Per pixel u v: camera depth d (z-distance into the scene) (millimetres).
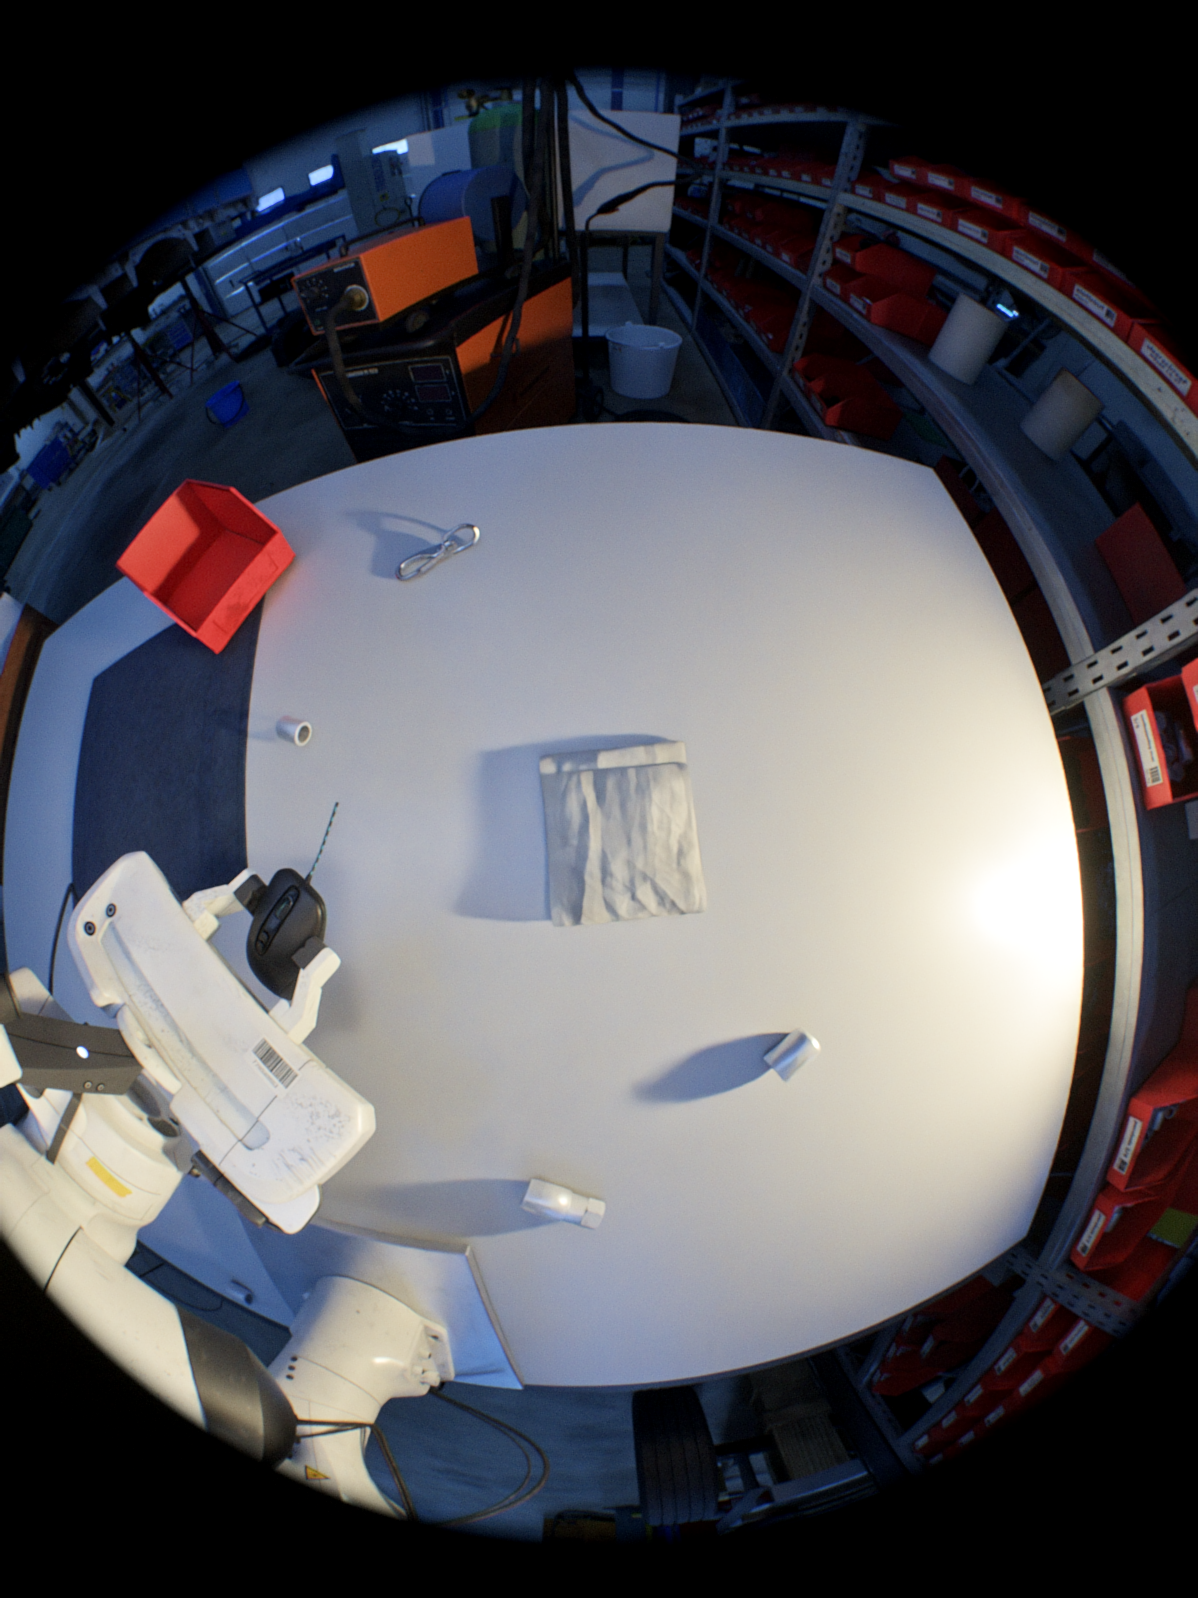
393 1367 160
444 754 381
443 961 349
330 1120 136
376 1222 292
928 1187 300
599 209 519
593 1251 295
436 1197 304
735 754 385
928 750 390
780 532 436
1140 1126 184
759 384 1413
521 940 354
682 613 411
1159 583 281
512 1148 318
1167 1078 195
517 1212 304
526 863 365
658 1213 306
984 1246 266
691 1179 314
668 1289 284
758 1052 338
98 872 344
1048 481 430
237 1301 221
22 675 461
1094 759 518
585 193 531
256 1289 239
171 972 141
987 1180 294
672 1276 288
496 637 403
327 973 192
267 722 386
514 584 415
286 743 382
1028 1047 329
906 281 407
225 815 363
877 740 391
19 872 335
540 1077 332
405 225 1403
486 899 359
